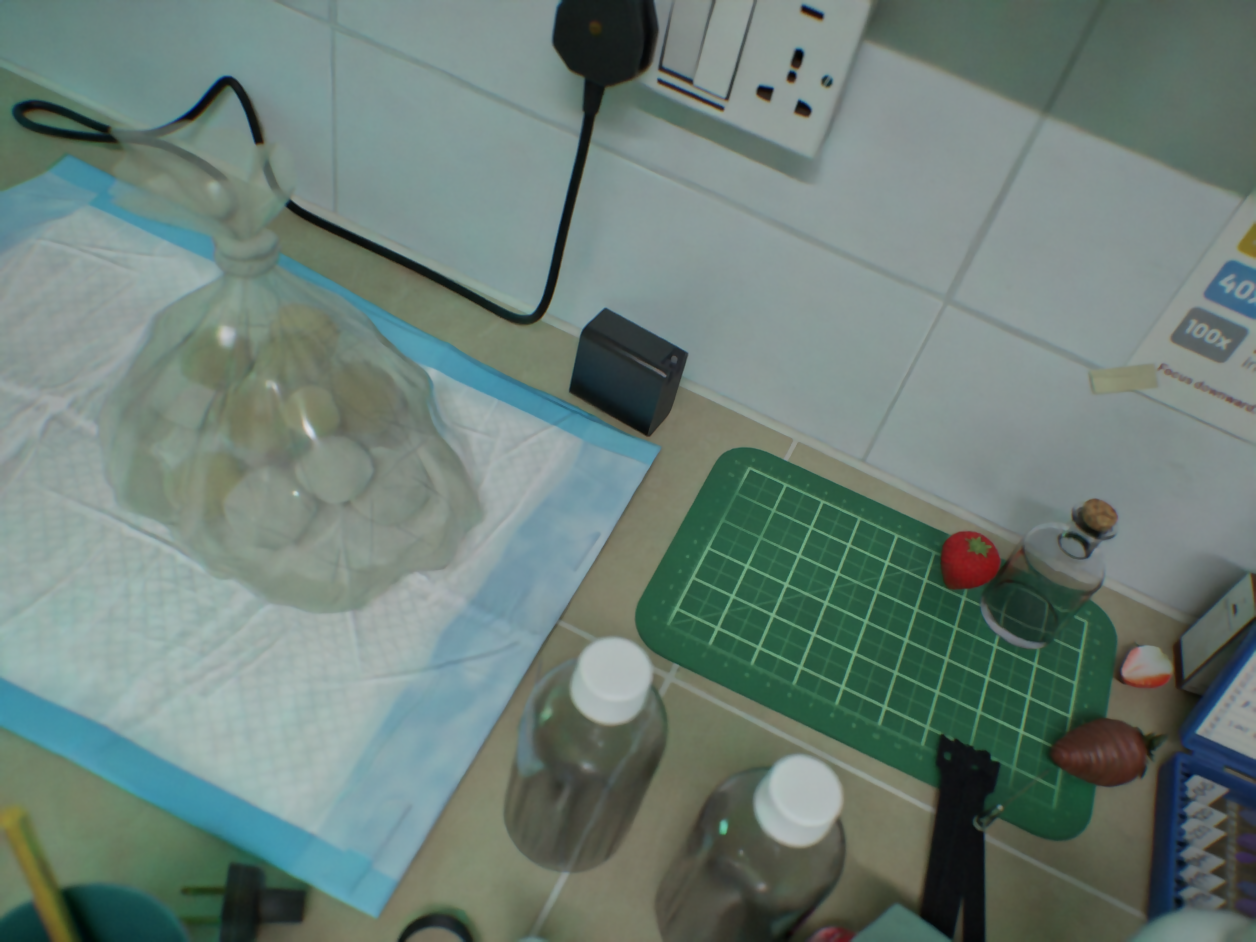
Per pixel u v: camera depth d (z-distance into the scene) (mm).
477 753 542
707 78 560
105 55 760
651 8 544
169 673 525
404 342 696
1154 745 592
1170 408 616
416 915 488
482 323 736
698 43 552
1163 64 503
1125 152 535
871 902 538
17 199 702
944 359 653
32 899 370
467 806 524
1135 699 654
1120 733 587
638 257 693
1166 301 576
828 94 544
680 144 629
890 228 611
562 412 692
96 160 755
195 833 489
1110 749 584
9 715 499
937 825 564
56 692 511
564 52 559
